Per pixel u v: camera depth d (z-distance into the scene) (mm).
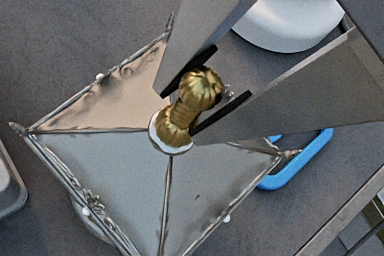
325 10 299
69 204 237
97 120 163
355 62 72
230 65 297
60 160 155
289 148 287
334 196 283
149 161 157
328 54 76
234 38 306
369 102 75
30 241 225
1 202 200
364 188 291
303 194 278
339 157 295
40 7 273
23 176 235
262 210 266
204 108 118
